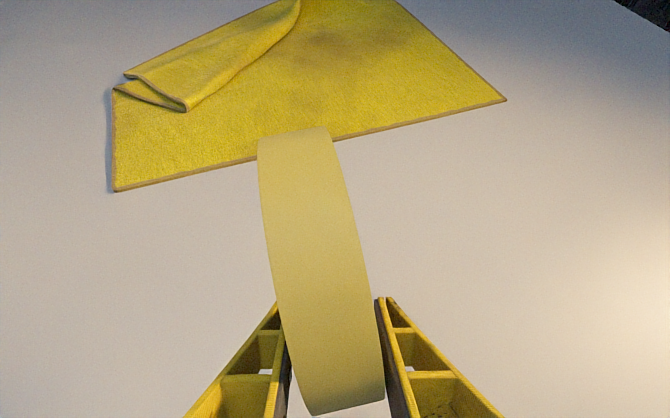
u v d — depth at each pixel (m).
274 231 0.066
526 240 0.278
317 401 0.073
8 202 0.283
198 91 0.361
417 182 0.312
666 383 0.216
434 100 0.383
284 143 0.082
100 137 0.333
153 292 0.240
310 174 0.072
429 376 0.069
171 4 0.513
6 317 0.226
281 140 0.084
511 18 0.524
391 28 0.483
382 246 0.270
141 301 0.236
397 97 0.384
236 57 0.397
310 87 0.390
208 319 0.230
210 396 0.066
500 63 0.443
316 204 0.068
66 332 0.222
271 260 0.065
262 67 0.412
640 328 0.237
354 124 0.353
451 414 0.073
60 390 0.202
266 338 0.083
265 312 0.235
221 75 0.378
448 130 0.358
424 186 0.309
